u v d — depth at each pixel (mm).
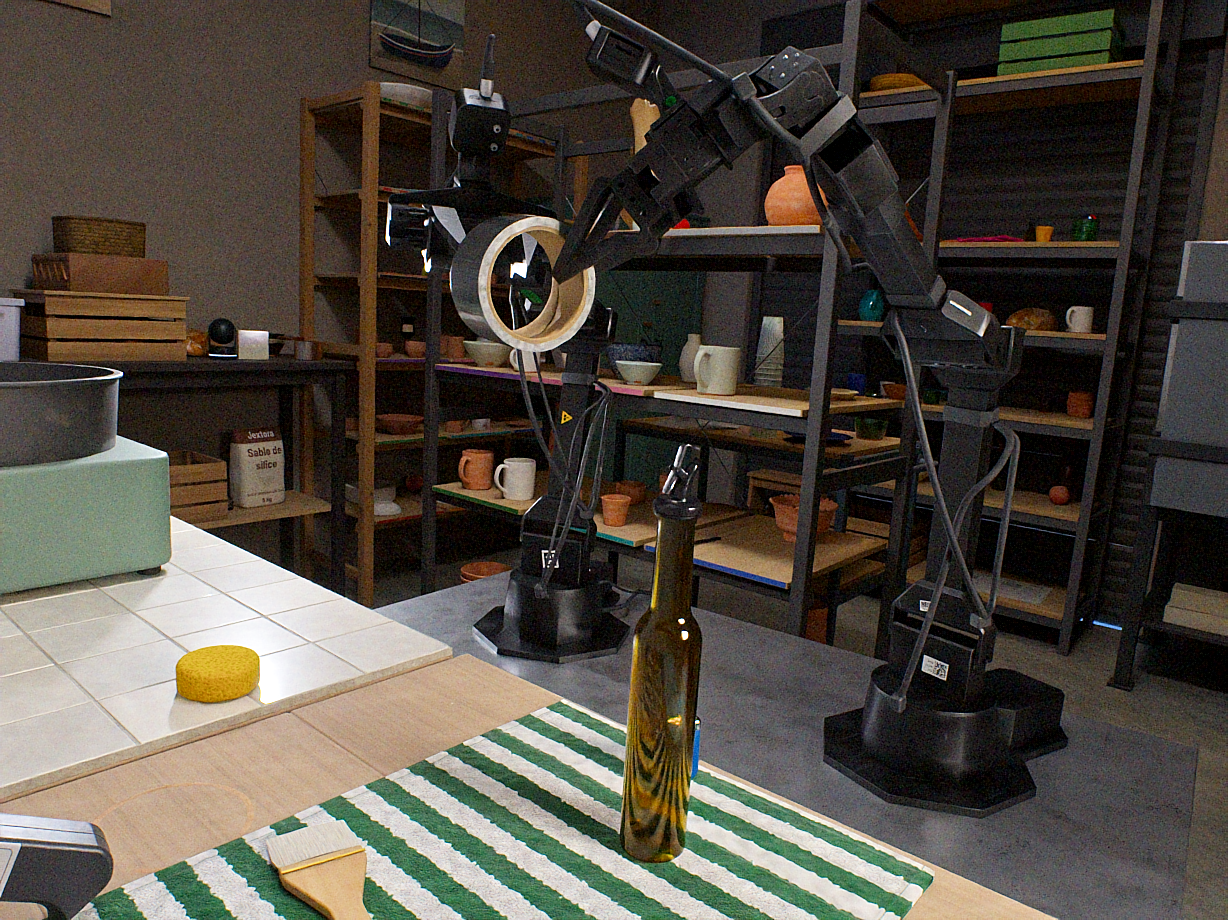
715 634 1201
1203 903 1824
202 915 458
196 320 3207
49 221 2784
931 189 1848
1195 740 2615
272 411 3501
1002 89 3252
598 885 504
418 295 3959
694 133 595
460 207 732
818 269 2053
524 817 570
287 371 3042
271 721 690
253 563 1104
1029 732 896
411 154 3808
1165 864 707
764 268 2150
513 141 3655
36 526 913
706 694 1003
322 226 3538
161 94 2982
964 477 812
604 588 1280
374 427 3301
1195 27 3199
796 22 4300
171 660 793
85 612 897
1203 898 1841
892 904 500
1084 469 3739
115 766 627
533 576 1151
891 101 3544
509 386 2164
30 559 913
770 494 4814
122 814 551
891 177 601
